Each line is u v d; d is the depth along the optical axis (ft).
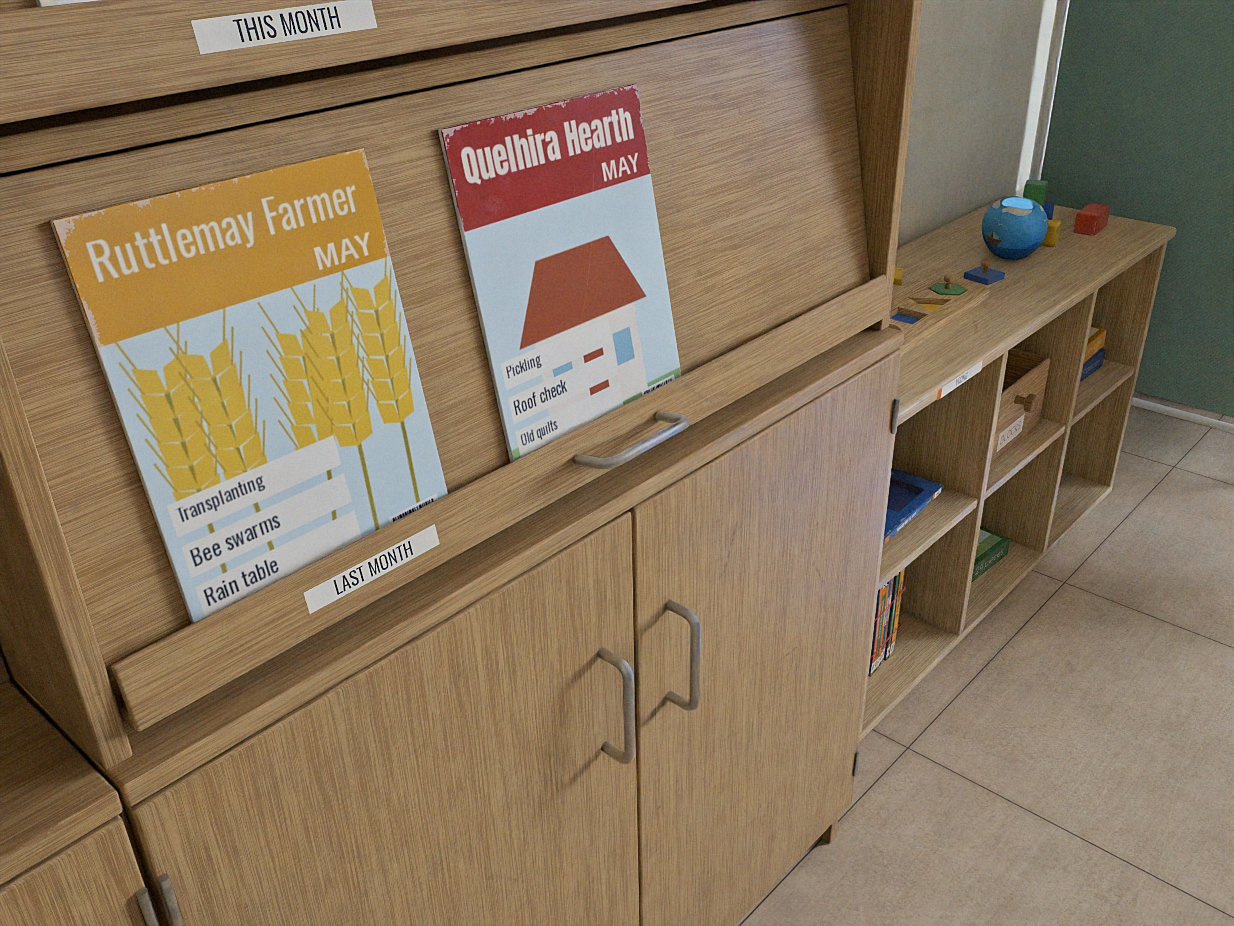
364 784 2.648
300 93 2.282
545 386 2.879
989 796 5.555
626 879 3.769
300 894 2.604
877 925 4.912
